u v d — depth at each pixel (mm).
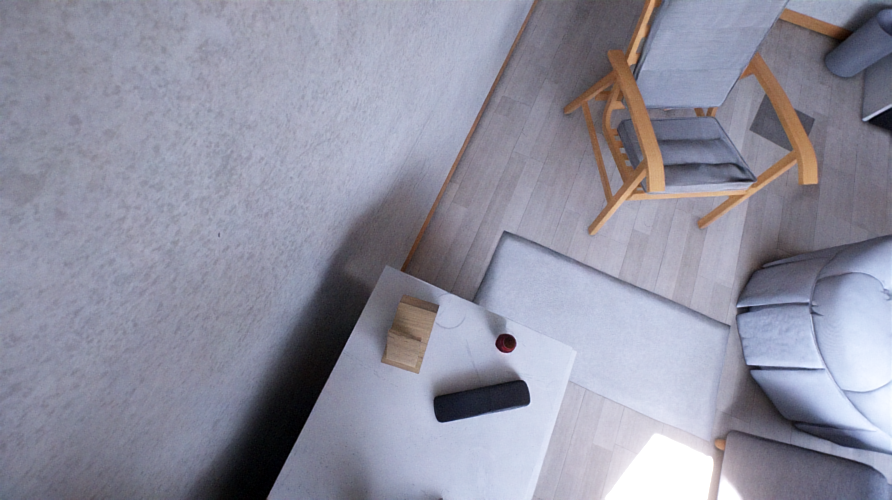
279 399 859
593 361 1633
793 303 1497
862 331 1249
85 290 310
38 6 214
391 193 1036
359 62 581
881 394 1210
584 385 1601
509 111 2023
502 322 725
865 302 1273
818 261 1510
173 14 287
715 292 1768
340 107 582
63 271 287
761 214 1912
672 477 1513
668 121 1637
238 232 470
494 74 1911
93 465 398
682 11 1290
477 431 663
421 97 941
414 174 1192
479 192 1862
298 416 1065
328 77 518
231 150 401
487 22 1291
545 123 2012
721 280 1788
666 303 1733
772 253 1847
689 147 1544
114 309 344
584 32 2229
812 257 1575
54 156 251
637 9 2311
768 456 1300
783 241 1871
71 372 329
